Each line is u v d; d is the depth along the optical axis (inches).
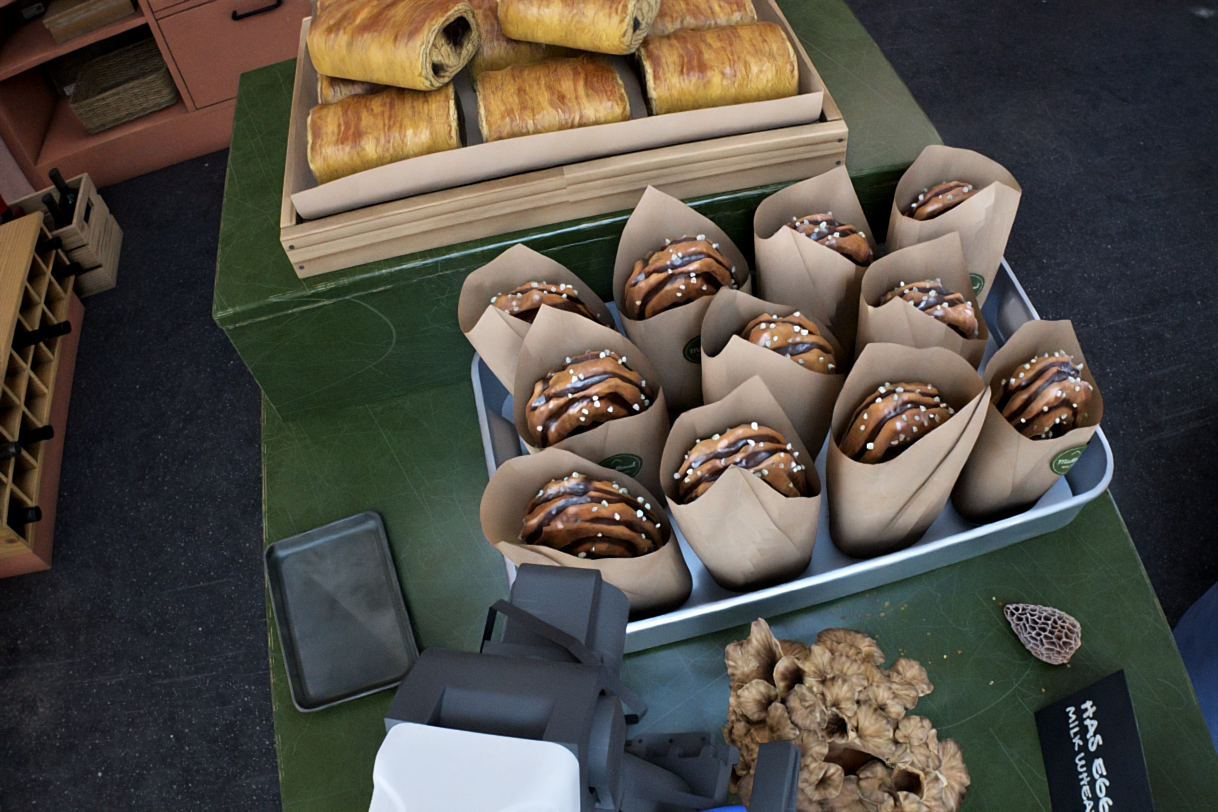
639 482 25.62
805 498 22.03
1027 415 22.14
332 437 30.57
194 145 95.36
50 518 71.11
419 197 25.47
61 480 74.24
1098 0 100.53
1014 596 25.32
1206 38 95.86
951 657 24.57
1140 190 81.68
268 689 62.58
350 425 30.77
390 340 28.91
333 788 24.04
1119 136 86.13
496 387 29.98
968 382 22.30
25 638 65.80
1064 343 23.09
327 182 25.43
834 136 25.68
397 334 28.76
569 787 11.19
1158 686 23.11
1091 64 93.06
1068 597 25.06
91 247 82.39
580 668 13.19
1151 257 76.92
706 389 24.45
